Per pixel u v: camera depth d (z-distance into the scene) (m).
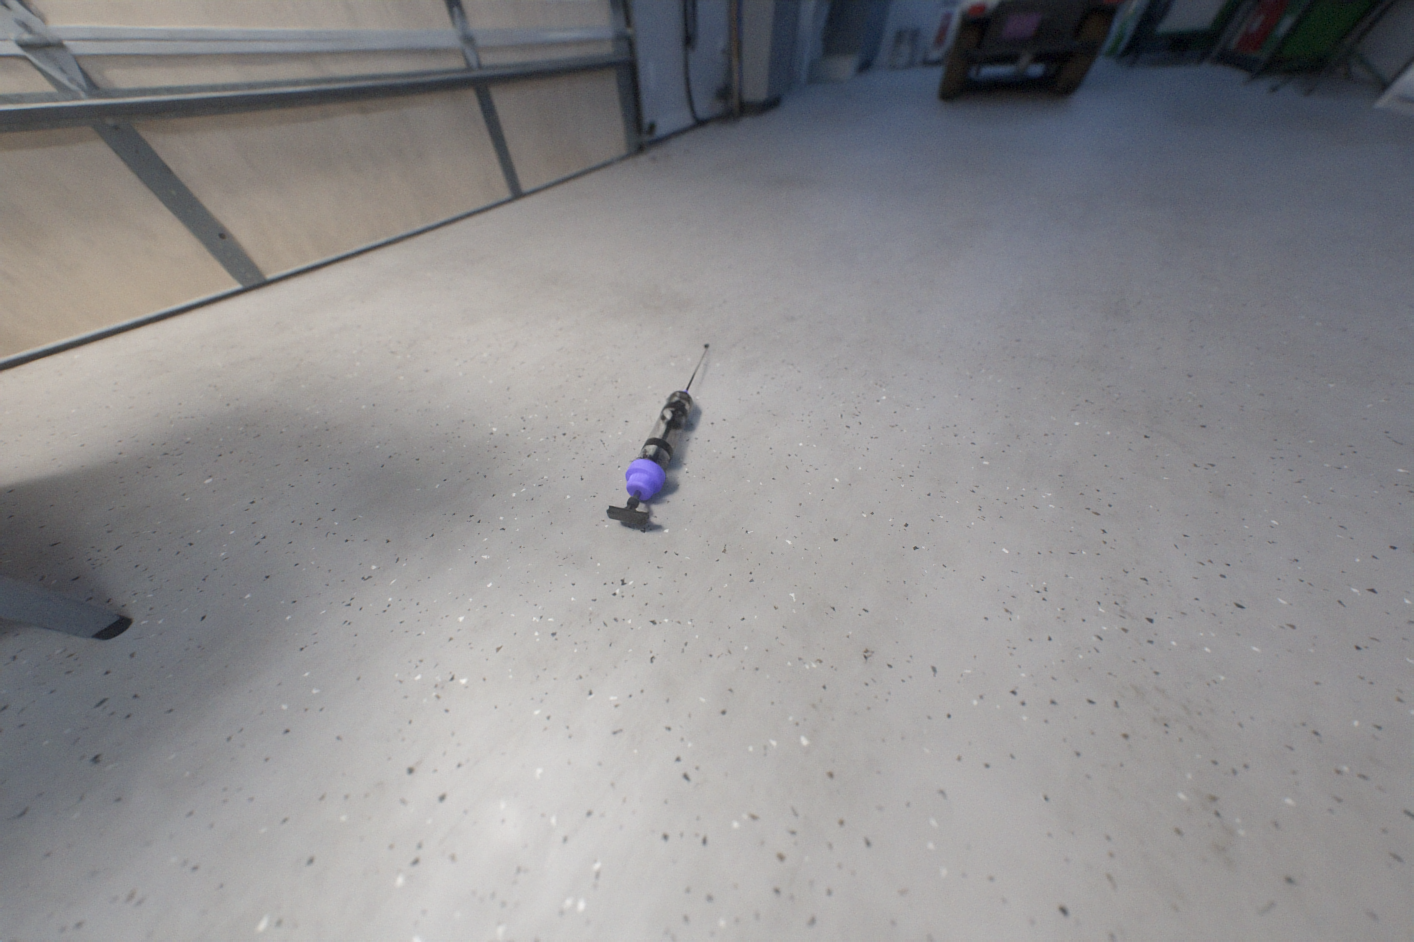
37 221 1.052
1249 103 2.842
